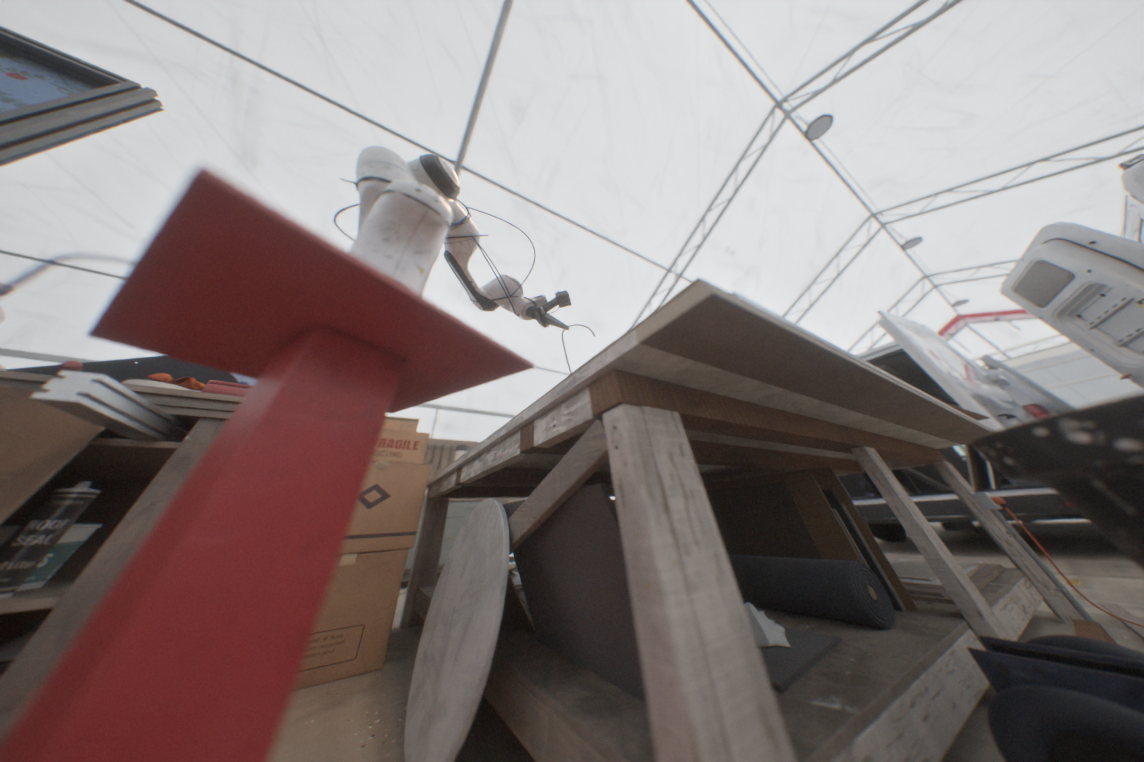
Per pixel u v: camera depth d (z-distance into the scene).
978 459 3.027
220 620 0.200
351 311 0.311
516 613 0.838
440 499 1.858
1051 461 0.310
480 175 3.806
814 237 6.326
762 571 0.886
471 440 4.430
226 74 2.930
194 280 0.264
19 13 2.453
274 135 3.242
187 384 0.778
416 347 0.378
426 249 0.496
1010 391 2.616
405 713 0.771
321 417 0.294
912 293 8.581
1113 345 1.929
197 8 2.684
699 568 0.378
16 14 2.452
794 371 0.588
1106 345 1.956
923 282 8.195
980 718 0.638
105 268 3.298
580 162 4.257
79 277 3.205
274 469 0.250
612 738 0.399
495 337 5.335
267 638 0.213
